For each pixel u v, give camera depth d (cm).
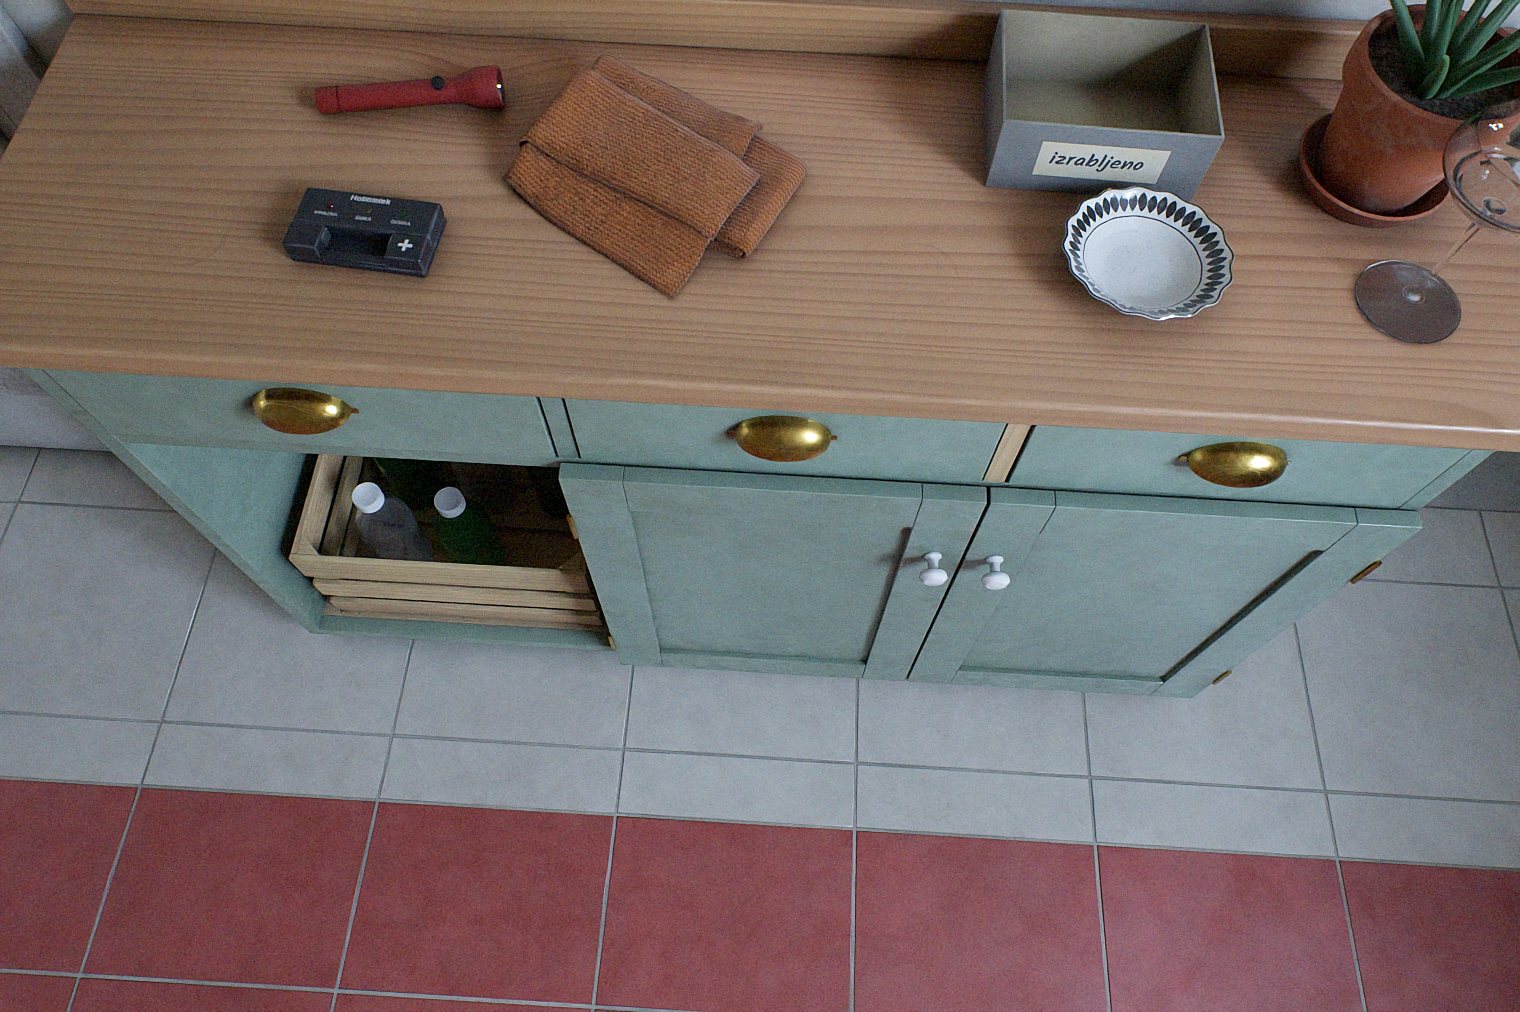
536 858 140.5
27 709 148.5
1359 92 77.0
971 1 89.3
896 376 78.0
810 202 85.5
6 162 86.0
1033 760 147.4
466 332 79.2
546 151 83.6
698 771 146.0
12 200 84.2
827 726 149.1
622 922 137.0
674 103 87.0
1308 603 112.2
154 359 78.1
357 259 80.7
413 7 91.2
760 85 91.4
